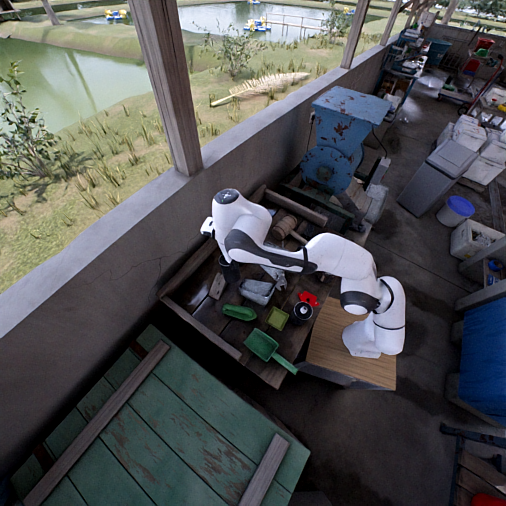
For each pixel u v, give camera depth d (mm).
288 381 1458
